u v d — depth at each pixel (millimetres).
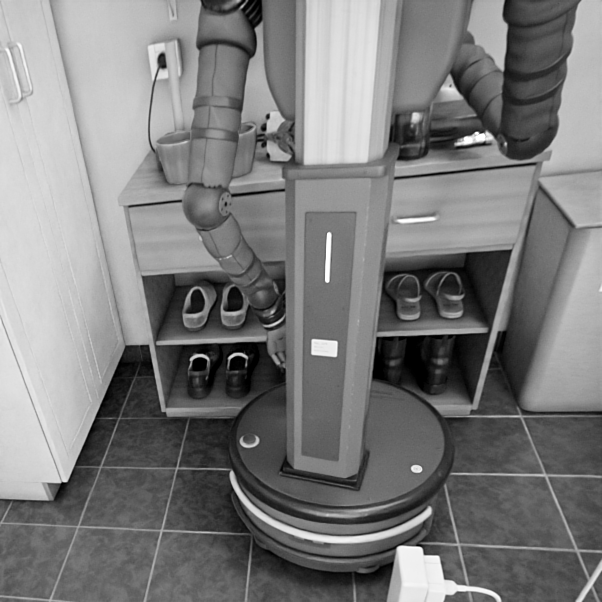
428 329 1566
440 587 1008
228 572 1472
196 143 1023
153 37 1561
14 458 1680
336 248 939
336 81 803
